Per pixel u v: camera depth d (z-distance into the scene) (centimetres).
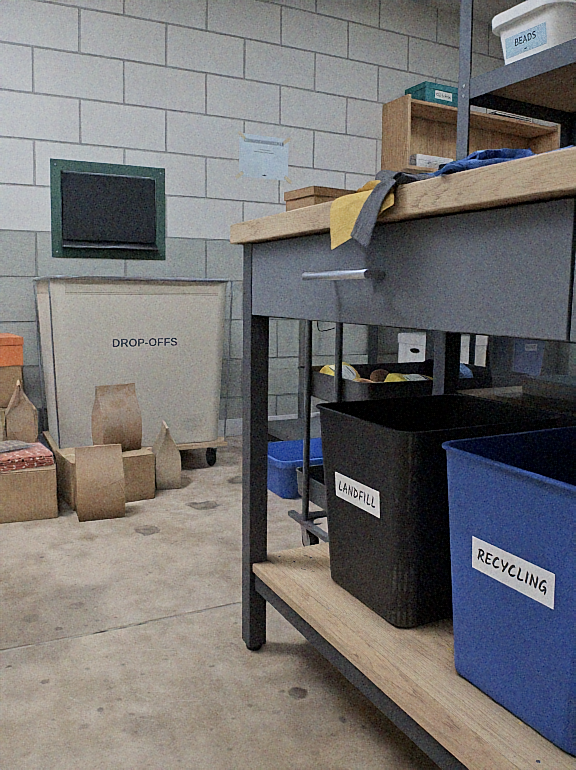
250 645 135.9
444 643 102.8
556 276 61.8
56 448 262.2
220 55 318.9
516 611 81.7
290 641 141.0
